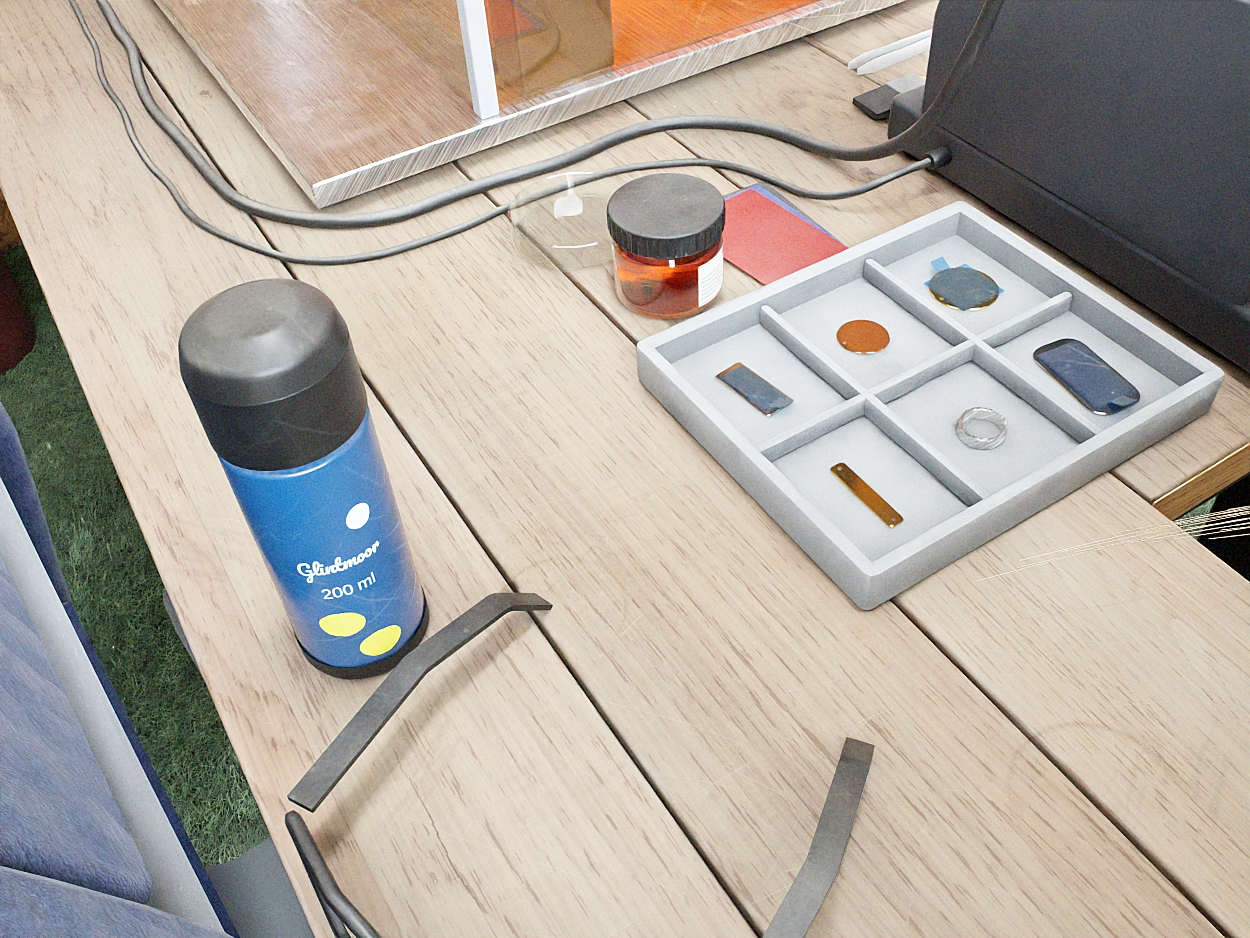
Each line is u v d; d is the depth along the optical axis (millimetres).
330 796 397
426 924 364
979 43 519
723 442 483
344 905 323
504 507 487
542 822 386
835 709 411
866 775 367
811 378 523
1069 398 505
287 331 328
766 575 454
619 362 548
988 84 574
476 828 386
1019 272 565
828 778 392
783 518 464
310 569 381
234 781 1196
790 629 436
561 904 366
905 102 637
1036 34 539
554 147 687
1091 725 400
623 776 397
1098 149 531
